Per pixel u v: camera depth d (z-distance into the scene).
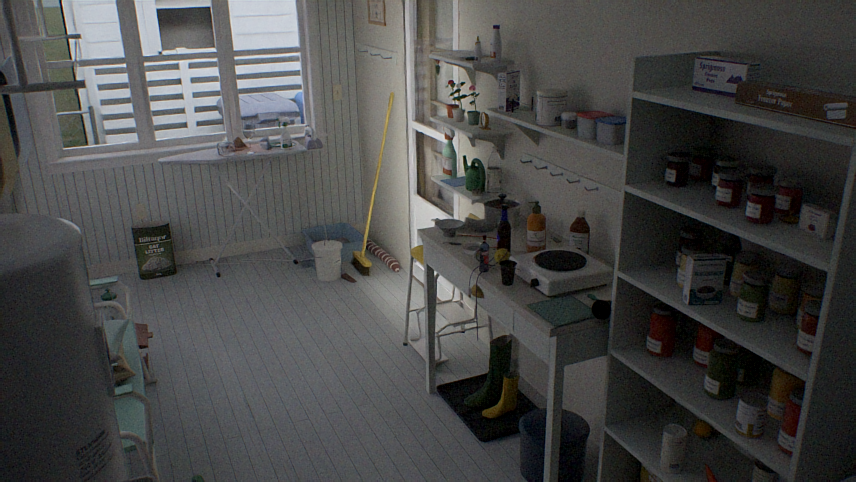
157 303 4.960
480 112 3.942
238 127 5.548
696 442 2.629
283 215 5.819
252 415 3.697
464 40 3.976
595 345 2.676
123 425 2.922
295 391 3.898
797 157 2.171
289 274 5.384
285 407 3.758
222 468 3.309
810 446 1.930
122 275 5.428
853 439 2.001
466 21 3.918
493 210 3.497
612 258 3.075
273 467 3.309
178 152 5.331
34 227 1.932
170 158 5.114
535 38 3.337
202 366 4.162
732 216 2.081
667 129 2.391
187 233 5.561
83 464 1.955
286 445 3.459
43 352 1.798
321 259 5.187
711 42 2.404
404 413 3.687
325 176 5.852
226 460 3.362
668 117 2.377
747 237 1.961
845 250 1.721
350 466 3.305
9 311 1.714
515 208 3.495
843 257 1.727
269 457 3.377
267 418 3.669
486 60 3.561
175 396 3.875
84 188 5.168
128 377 3.177
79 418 1.921
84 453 1.952
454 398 3.796
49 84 2.113
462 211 4.345
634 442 2.636
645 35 2.683
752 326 2.107
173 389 3.940
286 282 5.249
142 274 5.317
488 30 3.716
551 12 3.190
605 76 2.925
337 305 4.876
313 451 3.412
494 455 3.359
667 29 2.569
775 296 2.166
